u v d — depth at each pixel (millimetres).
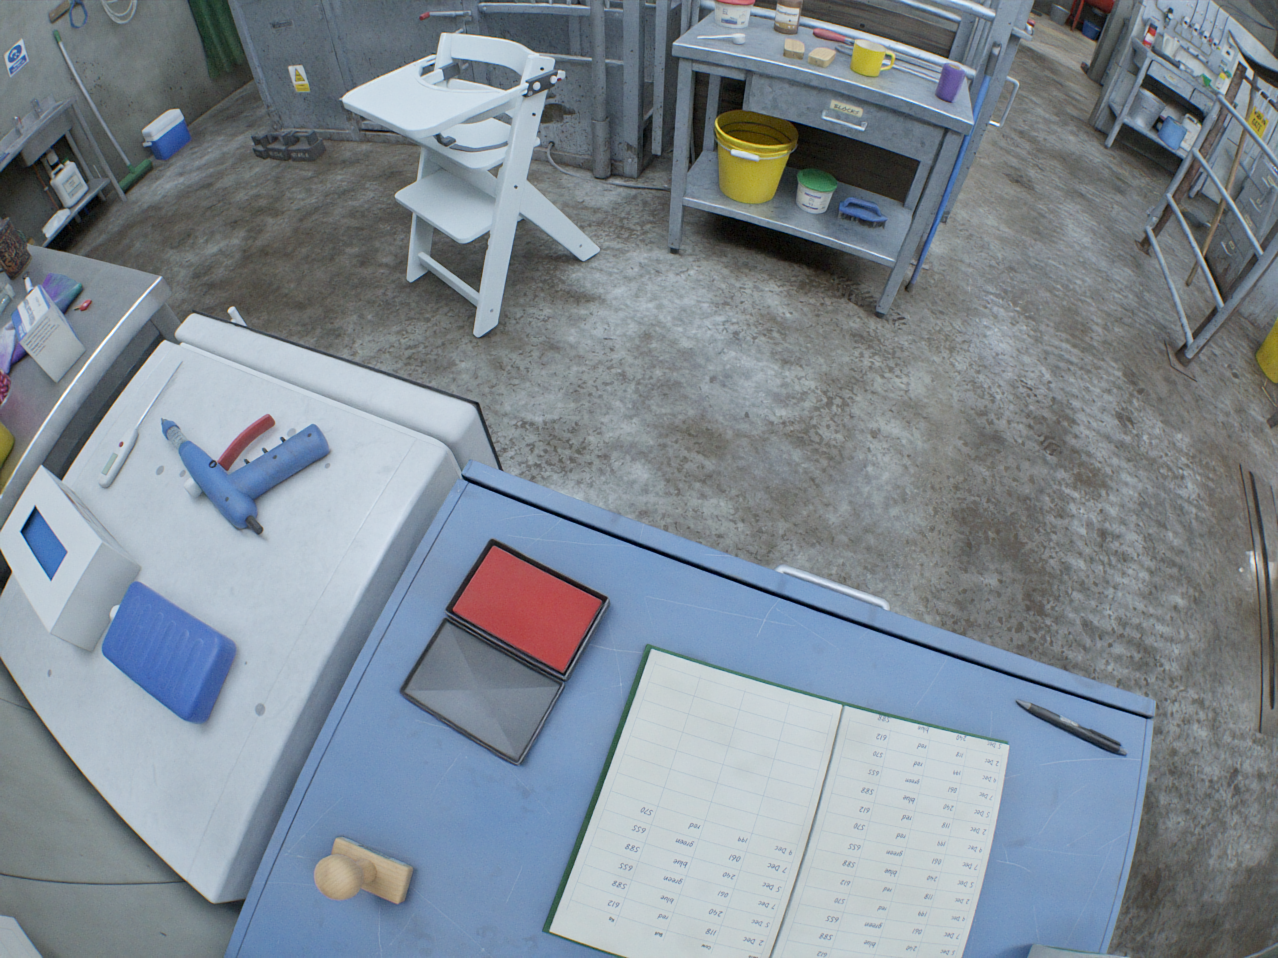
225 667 450
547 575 450
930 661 430
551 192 2171
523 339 1774
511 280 1908
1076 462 1595
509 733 401
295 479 560
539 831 370
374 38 1933
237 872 384
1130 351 1870
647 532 480
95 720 417
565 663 417
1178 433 1676
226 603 492
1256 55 1596
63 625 408
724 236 2038
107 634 432
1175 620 1325
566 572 466
